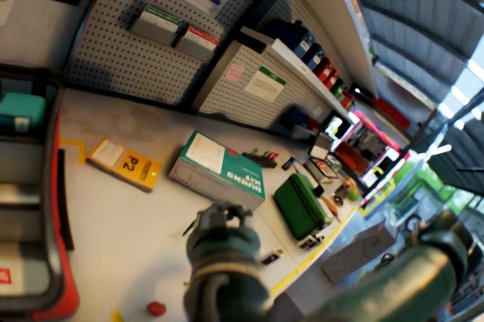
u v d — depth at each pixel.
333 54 1.058
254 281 0.109
